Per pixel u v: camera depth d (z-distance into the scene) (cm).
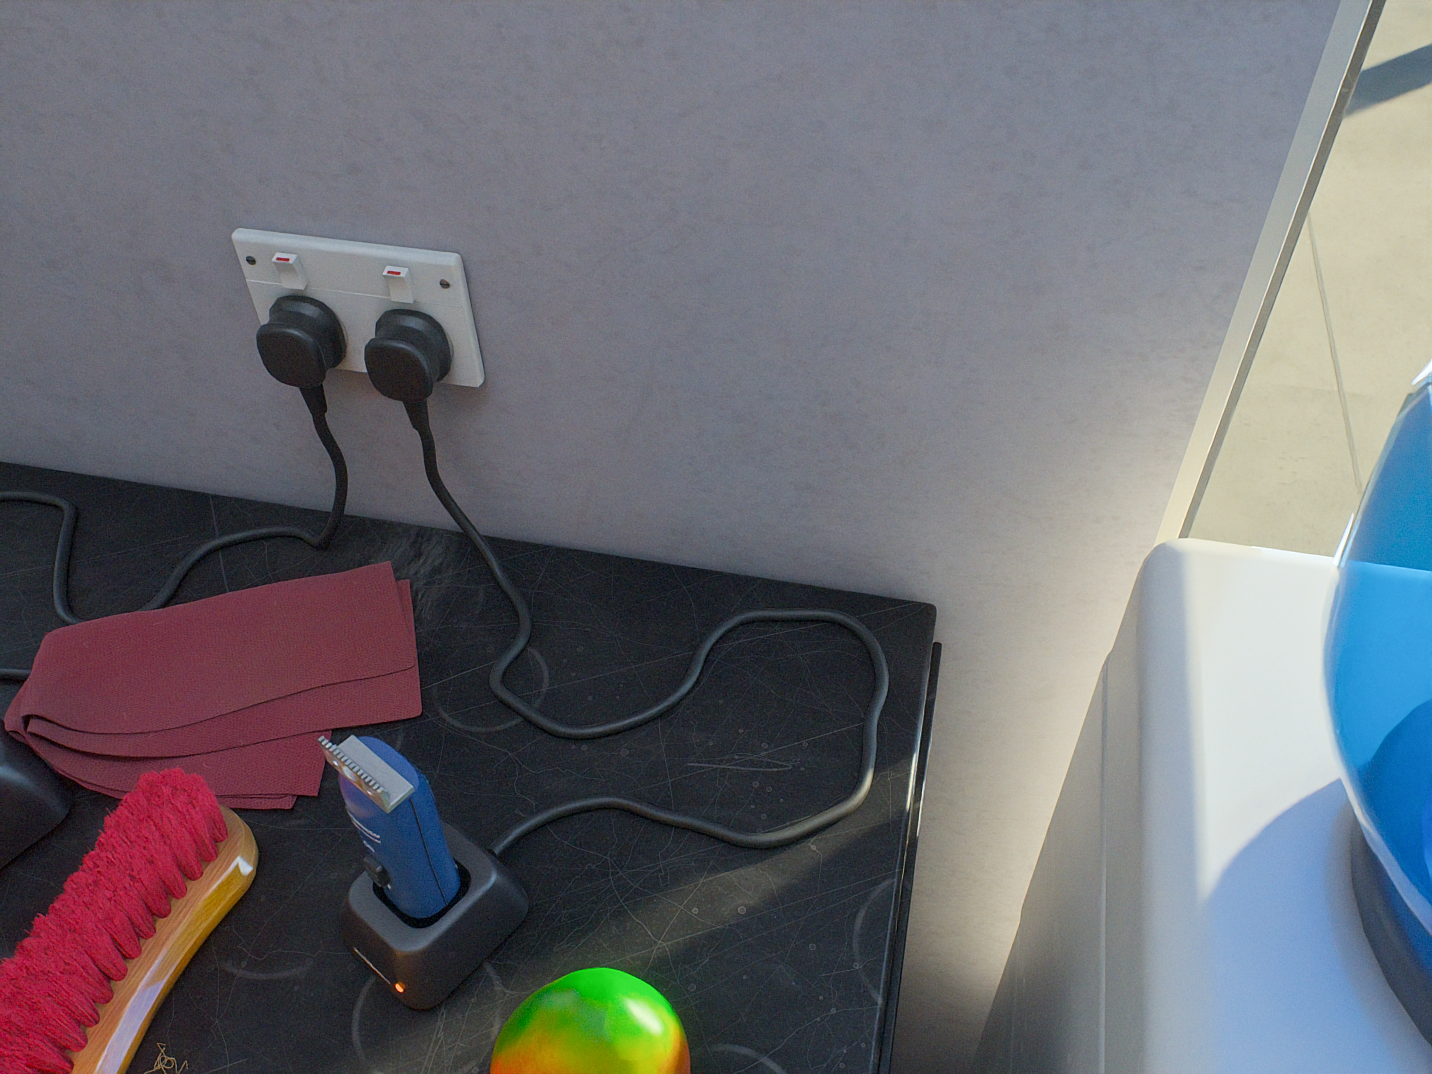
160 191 59.1
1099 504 60.8
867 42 46.8
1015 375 56.3
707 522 67.6
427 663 65.1
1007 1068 72.9
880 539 65.7
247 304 63.2
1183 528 72.7
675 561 70.5
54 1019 46.9
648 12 47.8
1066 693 71.6
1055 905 63.5
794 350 58.0
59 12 53.3
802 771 60.4
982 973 98.2
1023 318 54.1
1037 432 58.4
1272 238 49.0
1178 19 43.9
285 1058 51.2
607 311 58.6
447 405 65.4
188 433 71.4
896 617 66.9
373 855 48.9
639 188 53.5
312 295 60.6
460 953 52.0
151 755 59.9
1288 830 43.3
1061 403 56.9
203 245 61.0
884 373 57.8
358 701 62.8
